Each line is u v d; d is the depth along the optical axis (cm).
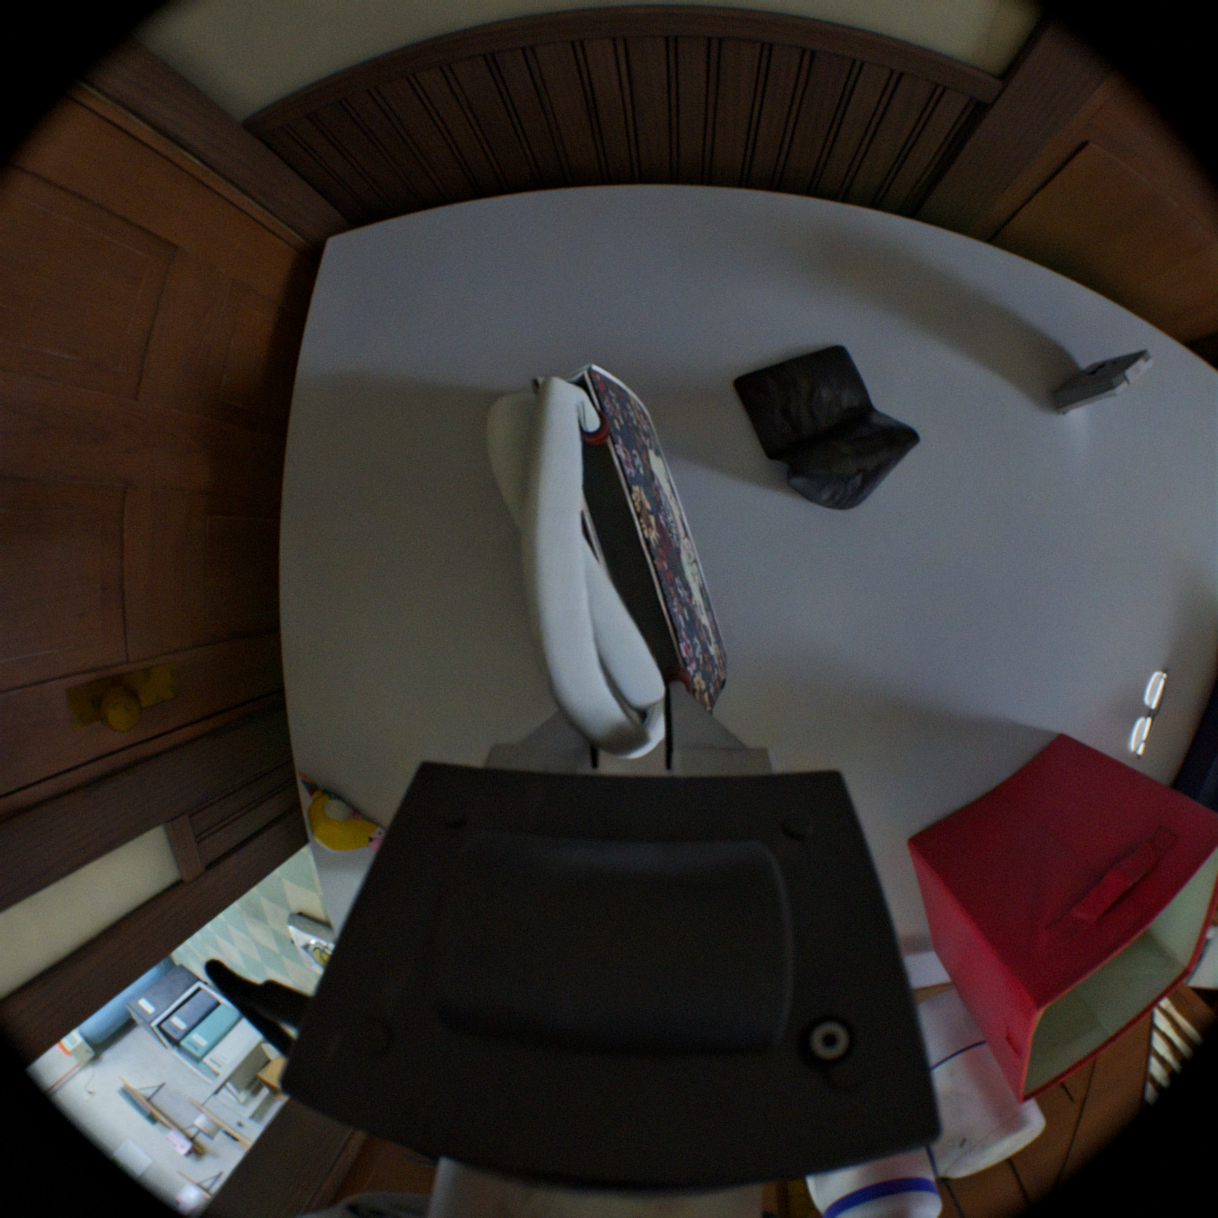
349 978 5.3
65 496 26.0
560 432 10.7
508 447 10.7
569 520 9.5
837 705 43.6
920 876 41.2
